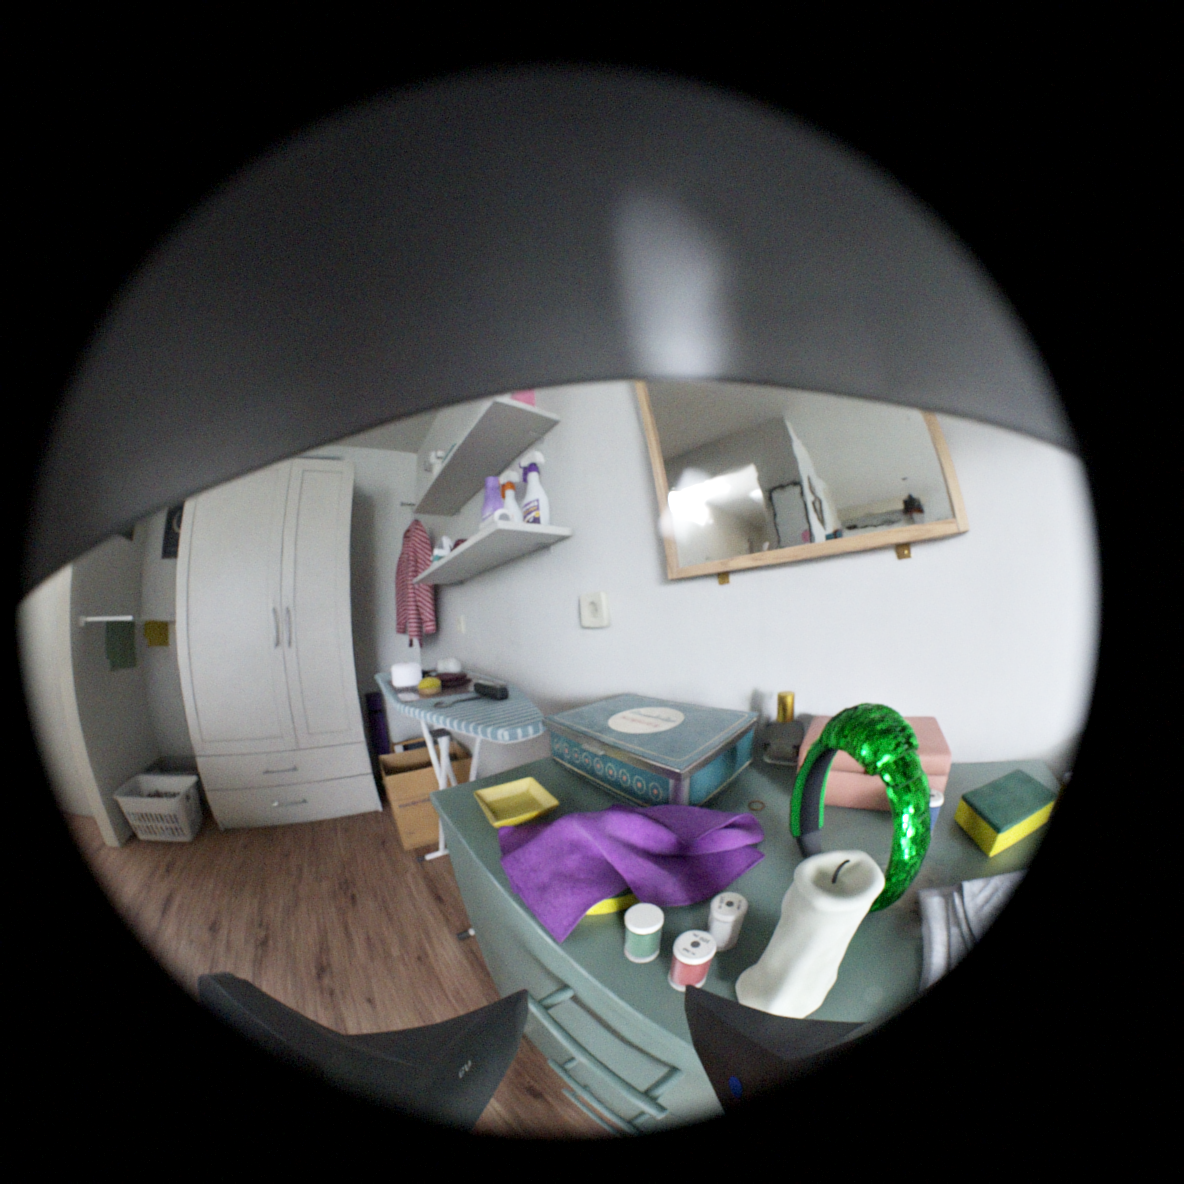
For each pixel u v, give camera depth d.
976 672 0.174
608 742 0.376
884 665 0.287
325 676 1.360
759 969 0.080
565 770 0.461
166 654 1.090
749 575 0.457
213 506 1.023
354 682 1.443
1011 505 0.123
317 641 1.356
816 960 0.055
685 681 0.557
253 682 1.120
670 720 0.425
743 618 0.468
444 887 0.900
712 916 0.129
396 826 1.223
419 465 2.231
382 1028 0.251
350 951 0.491
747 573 0.460
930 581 0.235
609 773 0.374
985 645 0.166
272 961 0.317
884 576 0.289
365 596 2.041
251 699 1.099
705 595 0.524
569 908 0.171
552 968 0.164
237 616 1.102
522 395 0.762
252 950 0.314
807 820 0.196
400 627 1.907
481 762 1.383
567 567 0.826
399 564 1.953
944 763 0.139
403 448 2.211
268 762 1.089
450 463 0.995
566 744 0.456
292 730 1.203
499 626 1.147
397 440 2.081
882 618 0.292
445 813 0.341
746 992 0.073
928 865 0.089
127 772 0.553
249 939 0.349
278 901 0.582
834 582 0.349
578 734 0.423
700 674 0.532
